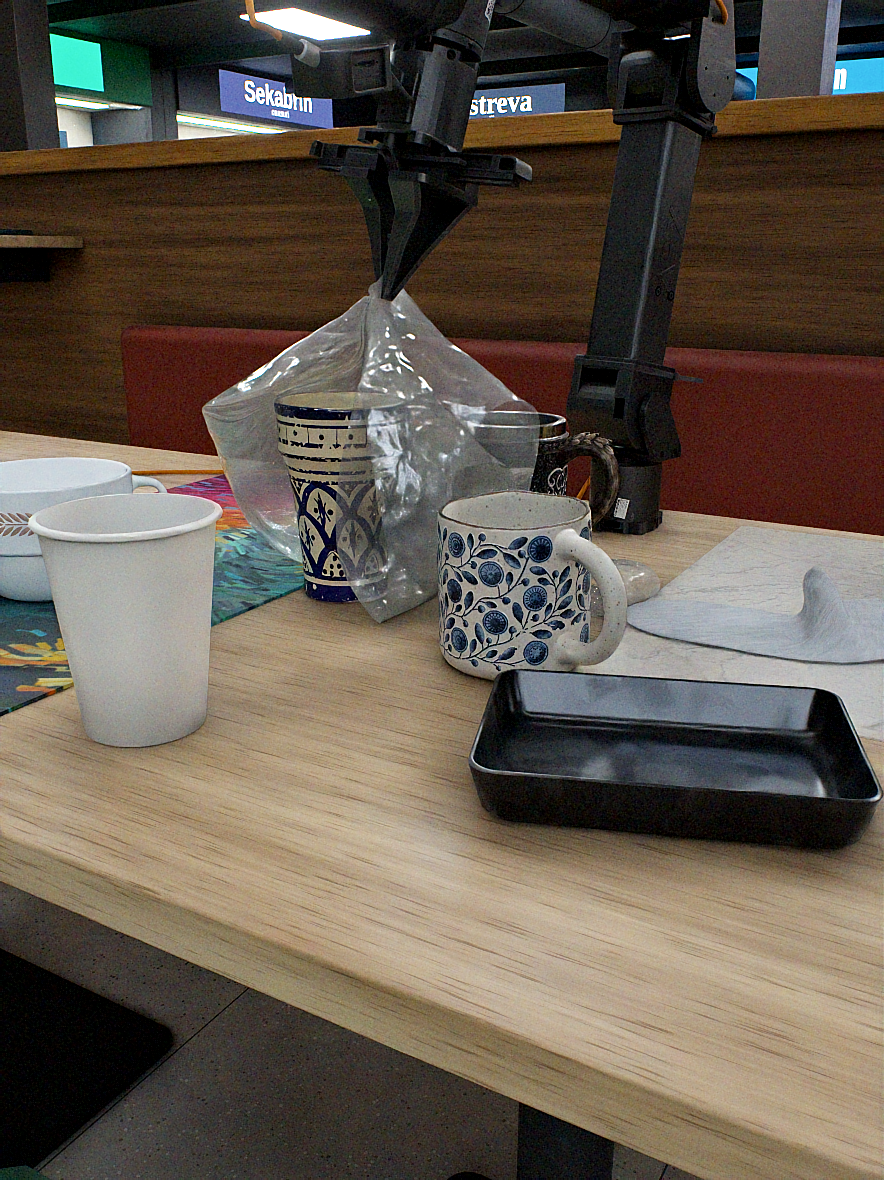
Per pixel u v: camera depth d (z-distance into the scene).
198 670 0.521
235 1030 1.385
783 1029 0.327
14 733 0.529
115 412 2.008
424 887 0.400
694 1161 0.303
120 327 1.944
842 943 0.368
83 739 0.522
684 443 1.388
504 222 1.517
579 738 0.518
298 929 0.375
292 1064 1.326
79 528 0.536
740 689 0.518
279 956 0.370
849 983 0.347
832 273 1.318
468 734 0.528
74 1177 1.162
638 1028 0.327
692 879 0.405
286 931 0.374
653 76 0.825
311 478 0.693
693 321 1.419
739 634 0.657
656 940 0.369
